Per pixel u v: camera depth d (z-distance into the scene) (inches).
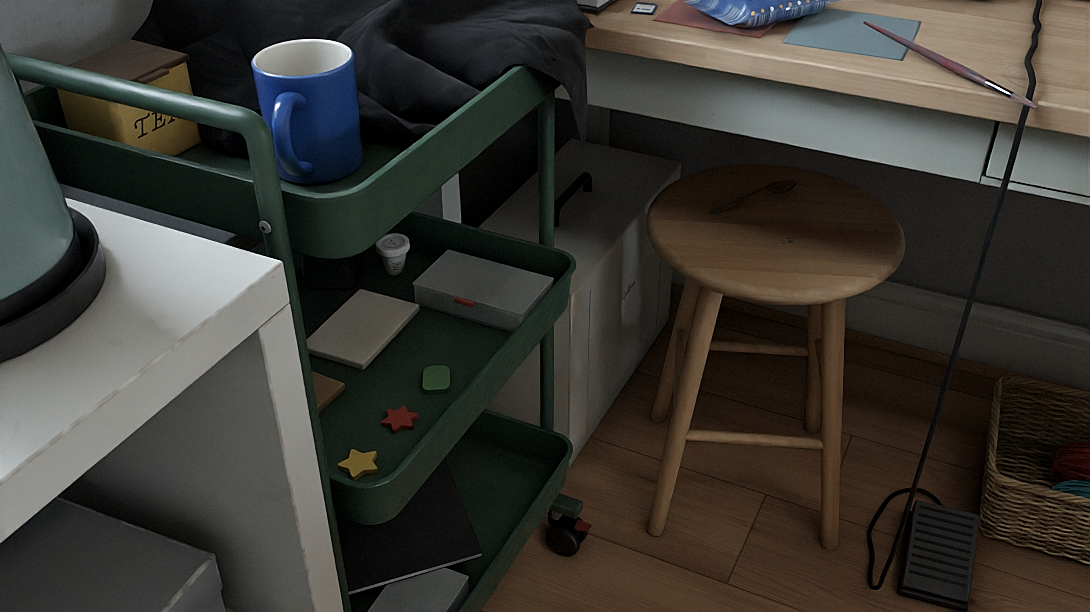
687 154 73.69
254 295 26.78
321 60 34.34
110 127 33.15
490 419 55.03
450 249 49.82
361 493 35.54
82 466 22.84
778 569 57.46
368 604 47.53
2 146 23.18
